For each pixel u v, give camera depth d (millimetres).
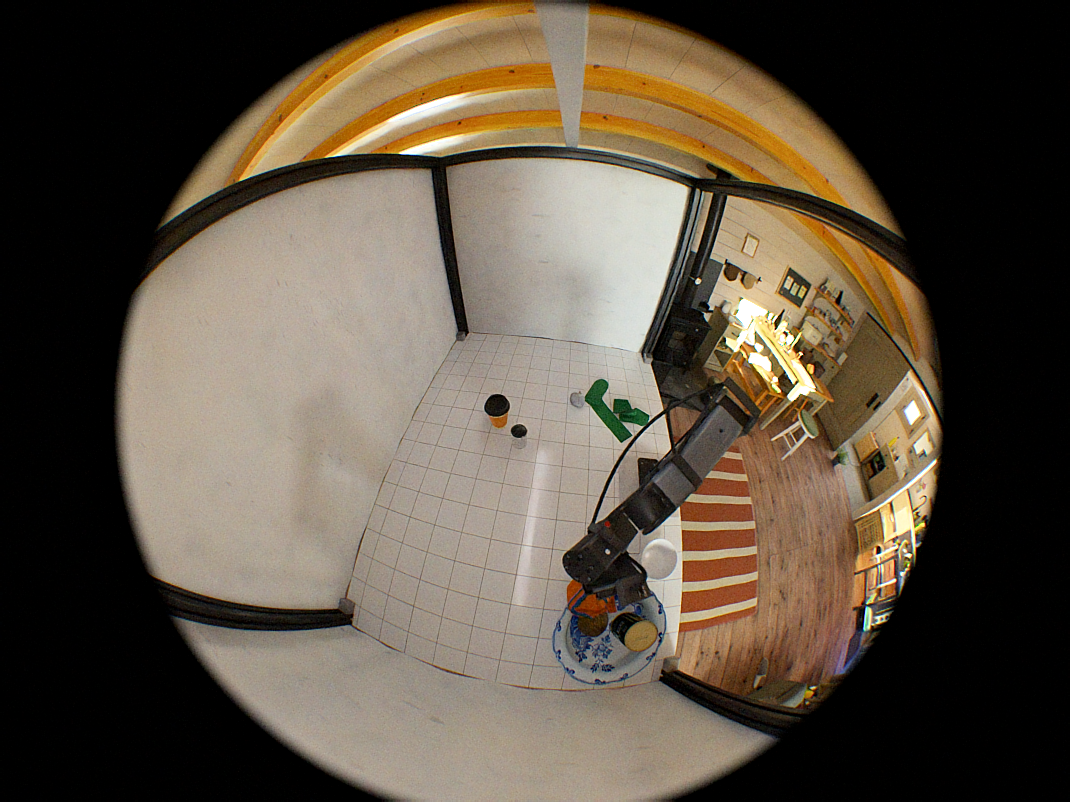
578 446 748
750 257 1312
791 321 1534
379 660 251
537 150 431
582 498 640
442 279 841
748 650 501
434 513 602
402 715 109
